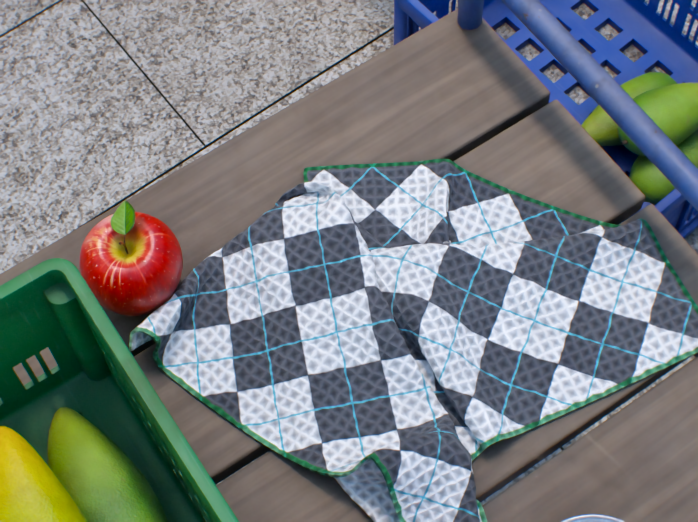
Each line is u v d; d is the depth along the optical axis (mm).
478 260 1053
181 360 1038
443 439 972
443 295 1034
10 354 942
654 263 1067
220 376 1032
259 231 1065
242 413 1018
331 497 990
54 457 945
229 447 1009
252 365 1035
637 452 1000
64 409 971
